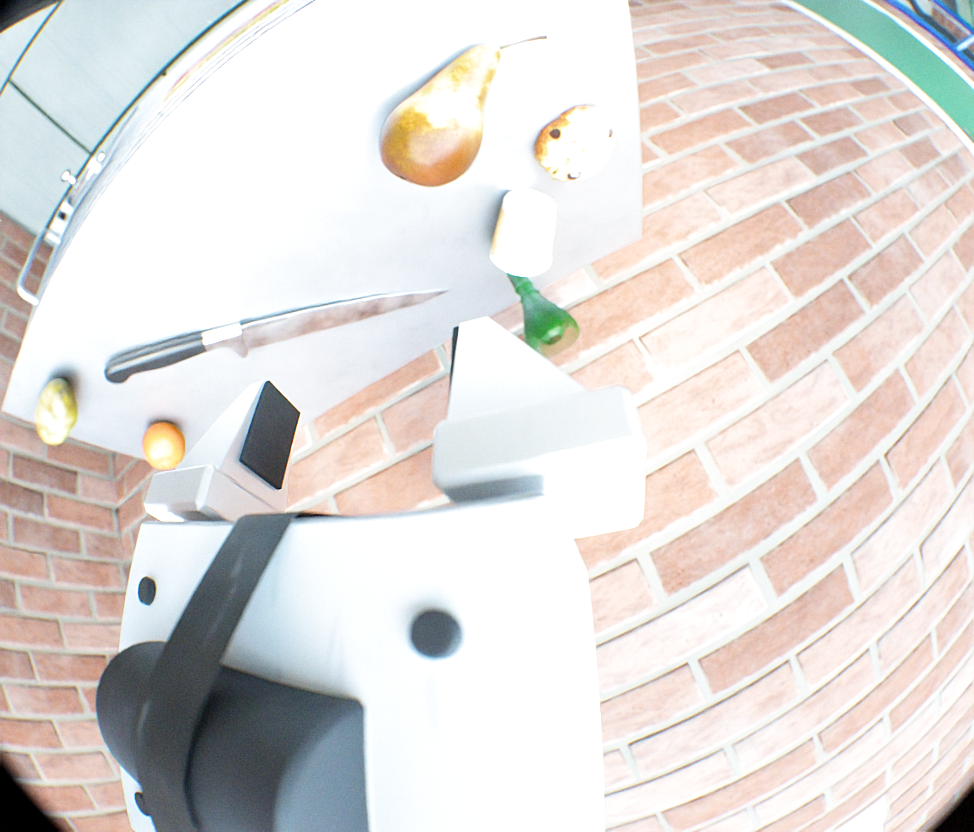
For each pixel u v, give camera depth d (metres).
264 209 0.270
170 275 0.266
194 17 0.453
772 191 0.490
